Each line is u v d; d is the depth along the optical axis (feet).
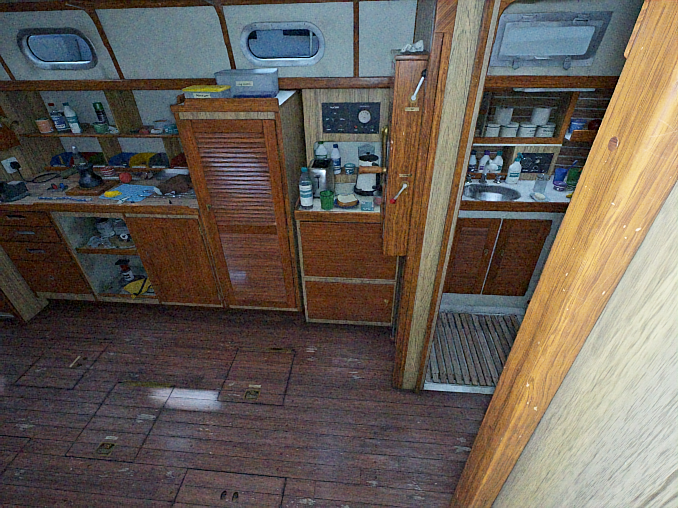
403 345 5.690
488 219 6.670
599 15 5.178
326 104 6.583
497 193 7.394
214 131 5.518
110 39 6.191
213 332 7.649
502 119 7.142
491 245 6.984
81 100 8.104
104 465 5.353
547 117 7.032
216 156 5.752
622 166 0.751
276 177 5.866
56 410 6.148
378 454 5.412
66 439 5.707
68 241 7.213
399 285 6.524
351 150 7.720
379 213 6.029
